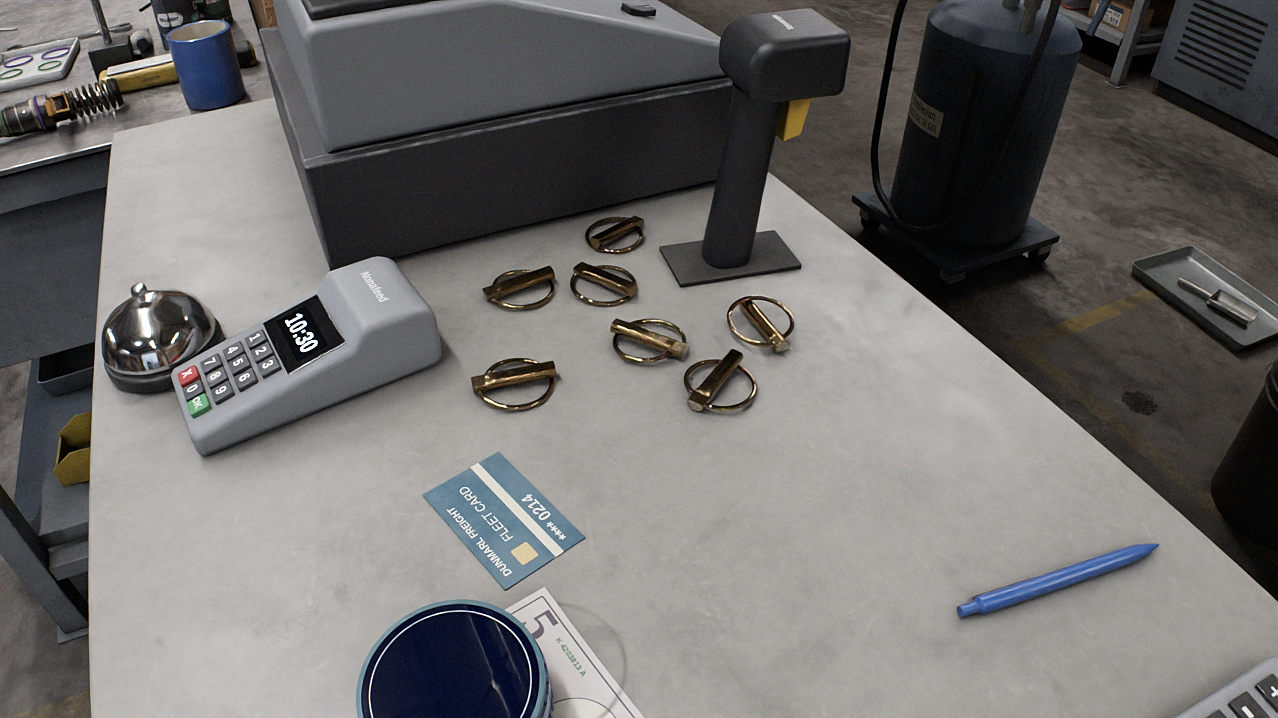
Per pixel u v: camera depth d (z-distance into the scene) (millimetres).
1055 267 2377
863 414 532
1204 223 2613
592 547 451
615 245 682
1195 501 1685
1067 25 1918
